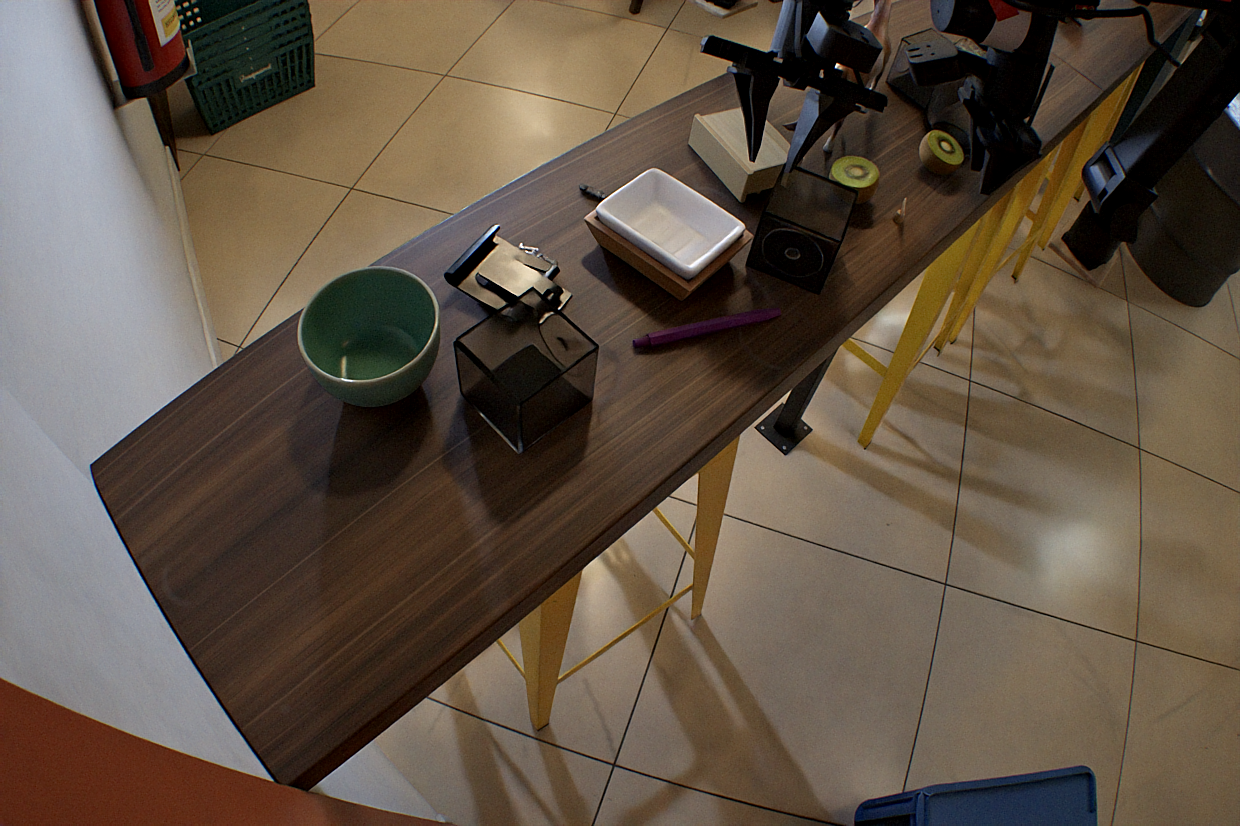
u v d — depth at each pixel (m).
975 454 1.924
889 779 1.504
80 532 0.444
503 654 1.574
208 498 0.590
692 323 0.708
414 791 1.359
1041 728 1.574
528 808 1.421
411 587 0.576
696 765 1.496
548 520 0.615
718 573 1.708
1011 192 1.545
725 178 0.811
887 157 0.878
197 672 0.518
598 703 1.544
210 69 2.038
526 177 0.796
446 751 1.460
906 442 1.920
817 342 0.726
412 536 0.596
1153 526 1.871
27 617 0.262
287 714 0.515
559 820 1.415
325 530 0.590
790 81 0.626
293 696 0.523
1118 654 1.676
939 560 1.769
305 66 2.298
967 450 1.928
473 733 1.485
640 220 0.748
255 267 1.998
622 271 0.744
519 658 1.574
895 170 0.867
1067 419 2.018
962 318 2.017
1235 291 2.445
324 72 2.450
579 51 2.594
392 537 0.594
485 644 0.594
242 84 2.170
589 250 0.753
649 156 0.829
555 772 1.463
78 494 0.503
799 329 0.731
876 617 1.687
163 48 1.198
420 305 0.650
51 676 0.248
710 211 0.733
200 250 2.014
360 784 0.849
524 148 2.305
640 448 0.654
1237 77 0.547
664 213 0.756
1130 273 2.371
